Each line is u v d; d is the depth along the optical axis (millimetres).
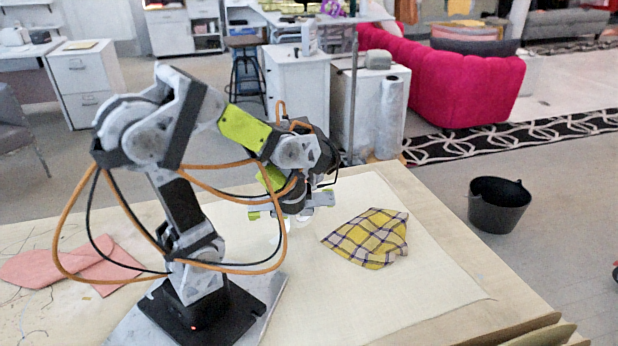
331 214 810
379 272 660
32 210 2338
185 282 491
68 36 5587
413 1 6160
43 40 3253
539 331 343
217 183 2576
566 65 5023
